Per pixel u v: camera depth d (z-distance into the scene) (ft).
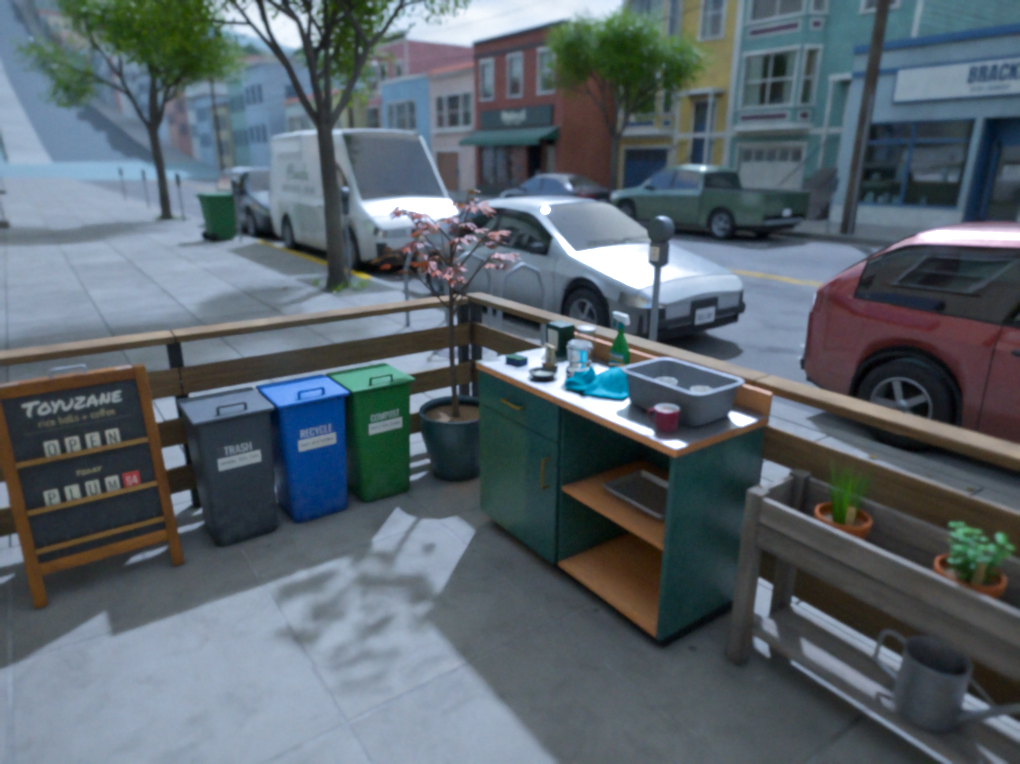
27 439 8.938
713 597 8.648
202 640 8.500
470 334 14.048
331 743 7.012
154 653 8.280
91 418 9.332
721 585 8.688
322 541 10.688
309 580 9.702
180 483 11.377
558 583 9.648
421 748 6.953
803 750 6.957
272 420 10.923
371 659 8.178
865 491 7.689
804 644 7.698
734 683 7.831
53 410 9.082
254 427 10.255
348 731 7.163
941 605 6.018
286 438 10.641
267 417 10.345
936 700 6.459
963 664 6.641
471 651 8.314
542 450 9.375
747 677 7.922
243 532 10.651
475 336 14.059
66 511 9.227
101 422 9.402
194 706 7.484
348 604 9.182
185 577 9.771
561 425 9.014
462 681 7.839
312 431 10.835
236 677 7.897
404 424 11.832
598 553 9.854
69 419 9.189
